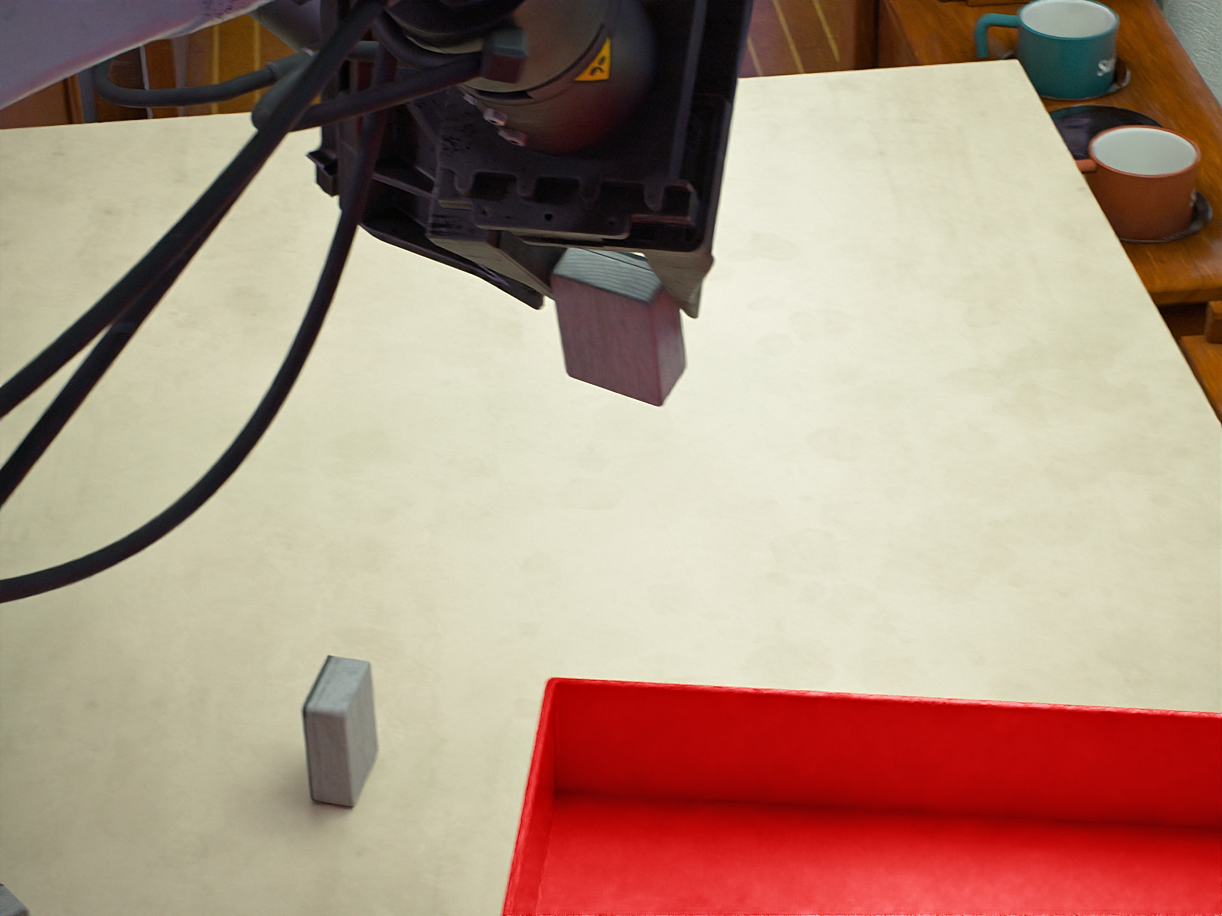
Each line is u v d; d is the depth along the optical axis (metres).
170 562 1.307
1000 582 1.285
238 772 1.182
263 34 3.876
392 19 0.767
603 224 0.833
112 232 1.569
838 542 1.313
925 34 2.330
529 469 1.367
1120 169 2.100
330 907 1.112
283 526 1.330
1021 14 2.248
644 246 0.840
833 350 1.454
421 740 1.197
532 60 0.764
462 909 1.110
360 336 1.473
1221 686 1.220
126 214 1.586
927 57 2.294
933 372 1.435
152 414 1.413
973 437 1.385
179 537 1.324
